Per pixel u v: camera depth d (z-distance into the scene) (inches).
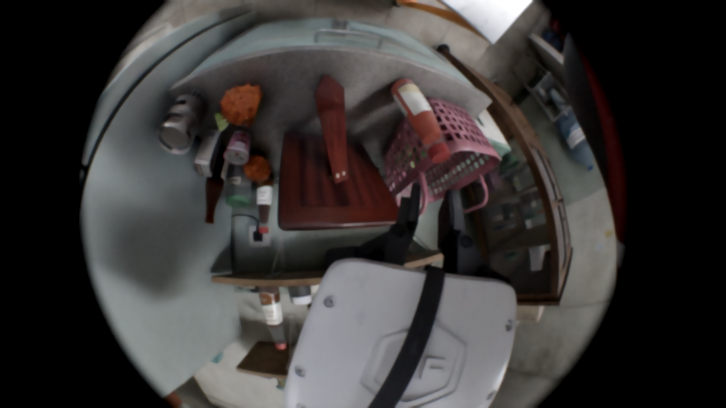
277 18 14.78
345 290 2.29
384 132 16.28
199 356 4.42
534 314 10.06
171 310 4.47
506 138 17.15
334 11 16.23
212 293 11.14
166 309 3.97
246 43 8.15
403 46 12.55
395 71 9.12
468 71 19.75
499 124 17.88
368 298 2.15
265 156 16.86
